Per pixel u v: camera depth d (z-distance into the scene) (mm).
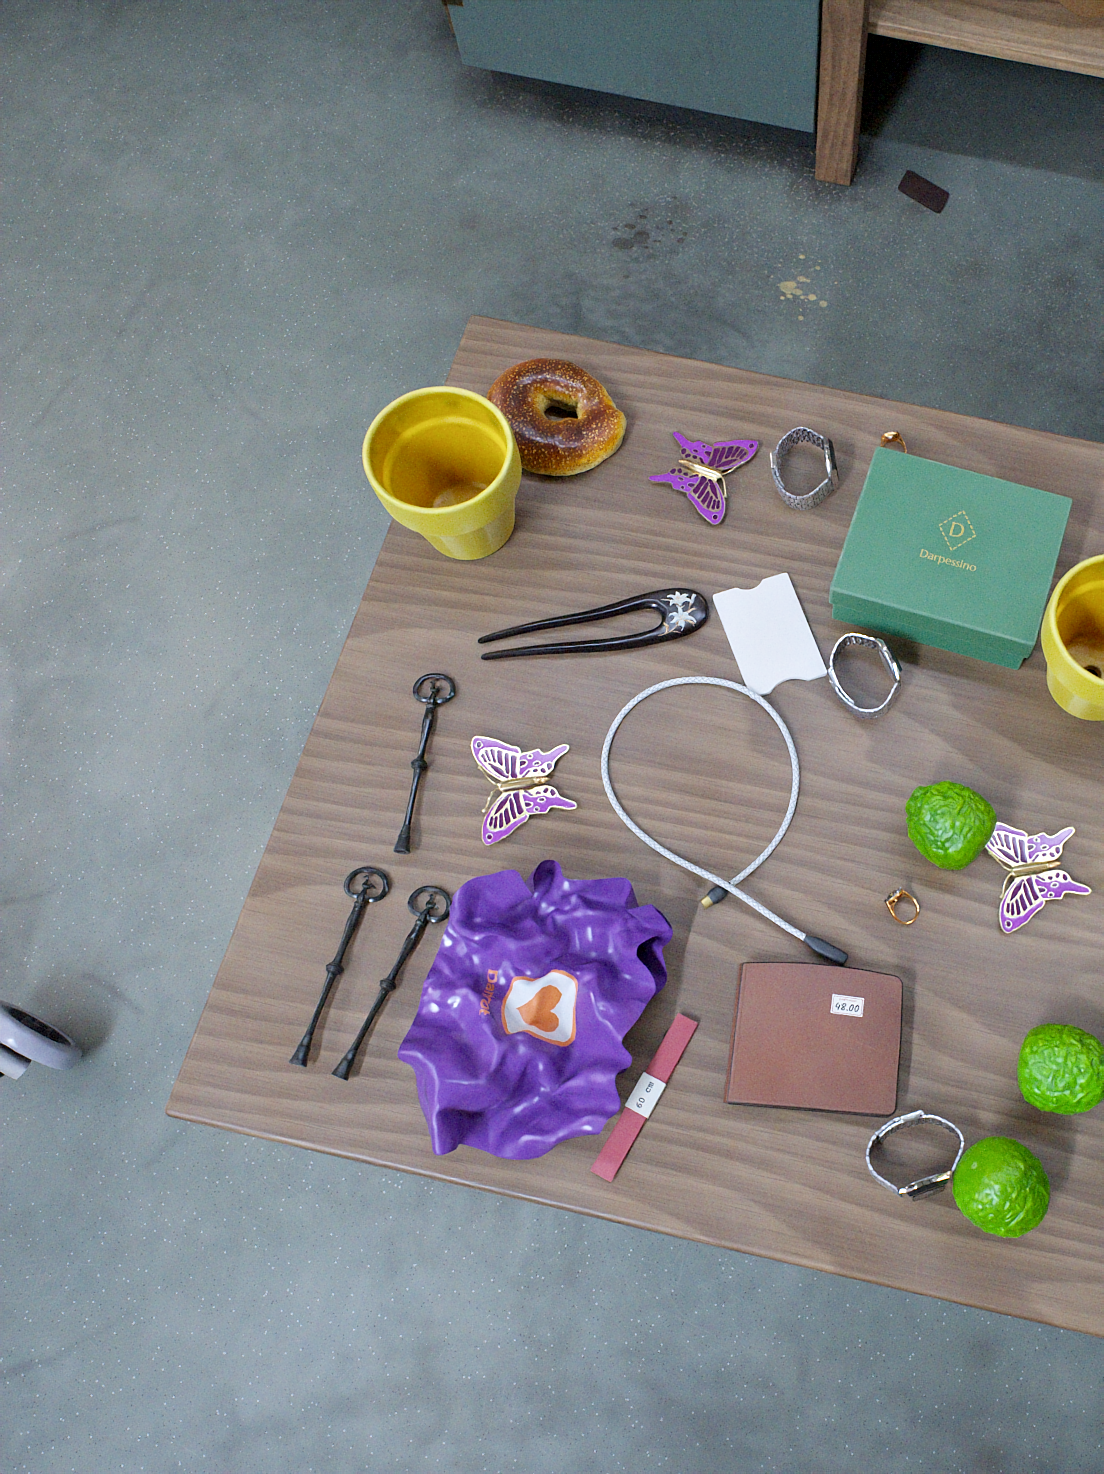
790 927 825
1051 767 877
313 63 2067
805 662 893
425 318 1905
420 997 810
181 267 1923
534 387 938
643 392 970
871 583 864
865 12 1739
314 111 2033
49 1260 1451
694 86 1892
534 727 875
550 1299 1454
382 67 2069
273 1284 1450
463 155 2012
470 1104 752
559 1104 780
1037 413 1882
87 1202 1473
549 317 1913
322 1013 805
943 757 877
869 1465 1407
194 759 1659
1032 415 1880
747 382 976
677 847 849
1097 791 872
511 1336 1439
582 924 813
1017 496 891
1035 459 960
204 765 1657
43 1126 1500
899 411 971
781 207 1997
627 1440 1408
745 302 1933
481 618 901
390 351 1883
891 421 968
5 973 1559
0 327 1876
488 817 845
